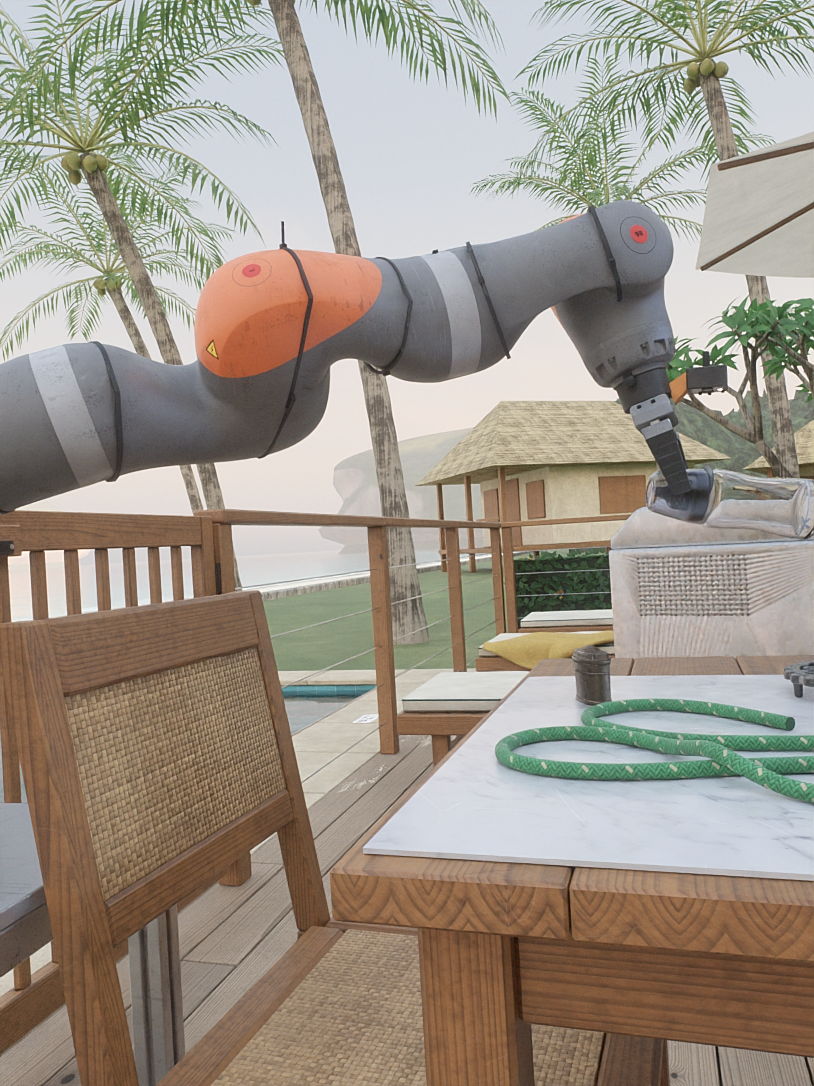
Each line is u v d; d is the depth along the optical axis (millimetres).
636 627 1861
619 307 904
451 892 418
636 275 871
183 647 912
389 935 1007
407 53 12144
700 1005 427
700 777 548
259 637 1068
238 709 996
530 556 7098
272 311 774
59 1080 1496
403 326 836
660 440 880
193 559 2264
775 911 373
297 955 965
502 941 447
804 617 1660
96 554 1861
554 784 551
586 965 445
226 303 776
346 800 3050
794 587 1669
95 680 776
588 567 6513
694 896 383
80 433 767
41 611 1669
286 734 1075
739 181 3185
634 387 925
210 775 917
